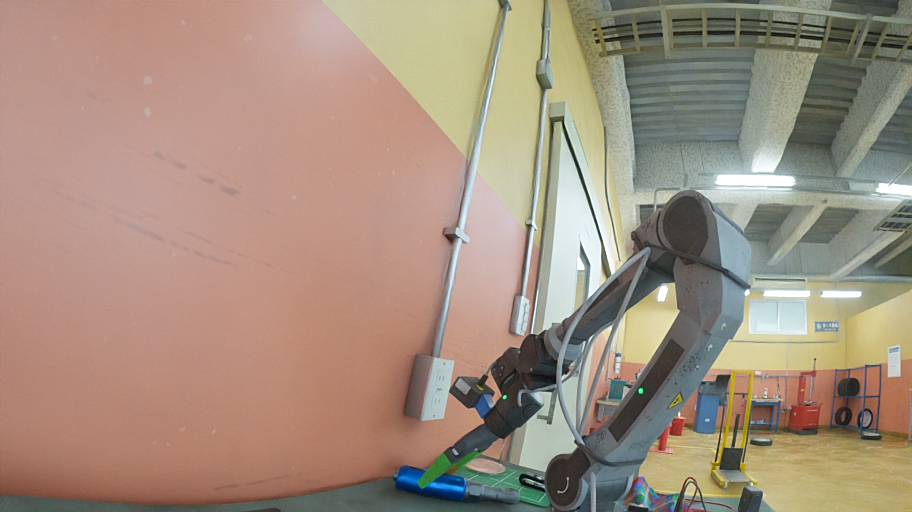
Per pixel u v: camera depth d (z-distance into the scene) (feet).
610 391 11.800
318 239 1.417
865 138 6.552
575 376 5.752
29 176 0.392
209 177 0.970
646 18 9.260
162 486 0.716
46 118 0.408
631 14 6.336
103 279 0.648
